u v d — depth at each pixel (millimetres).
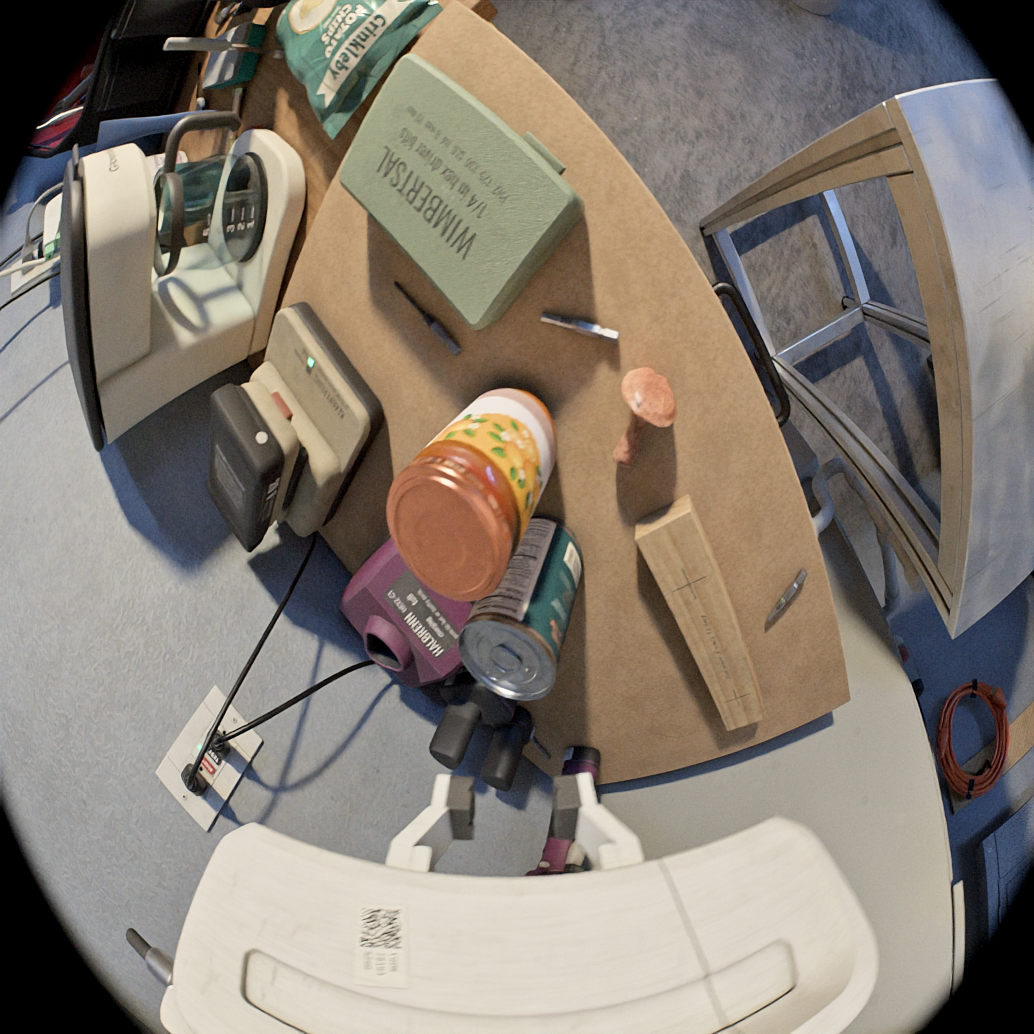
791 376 668
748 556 247
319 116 193
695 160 722
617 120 733
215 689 248
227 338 281
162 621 227
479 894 72
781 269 772
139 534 229
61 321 142
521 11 605
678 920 60
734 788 380
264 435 214
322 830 271
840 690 271
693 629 269
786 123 561
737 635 259
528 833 452
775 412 846
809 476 644
